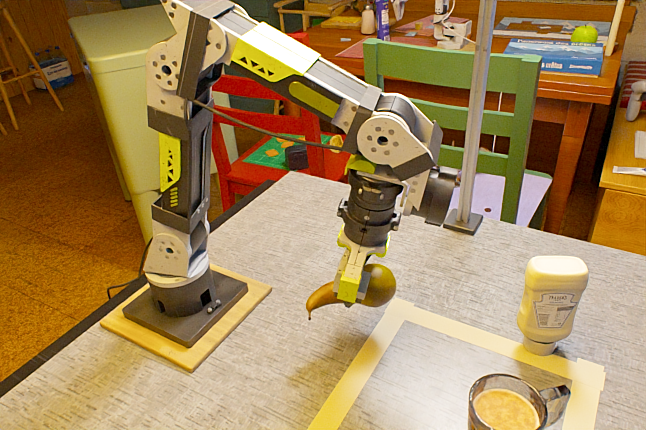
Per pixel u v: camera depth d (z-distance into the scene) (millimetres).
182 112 579
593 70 1467
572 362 681
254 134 3124
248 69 523
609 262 849
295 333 755
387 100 547
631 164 1621
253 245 948
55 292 1970
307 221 1005
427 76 1154
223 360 720
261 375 694
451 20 2140
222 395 670
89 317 815
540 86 1495
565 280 616
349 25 2124
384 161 539
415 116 562
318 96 518
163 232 694
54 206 2527
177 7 510
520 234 928
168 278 734
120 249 2185
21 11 3912
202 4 526
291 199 1079
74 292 1963
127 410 659
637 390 640
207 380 692
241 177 1712
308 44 1313
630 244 1600
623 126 1859
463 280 832
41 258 2164
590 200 2292
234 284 819
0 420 658
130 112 1640
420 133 581
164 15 2000
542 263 634
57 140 3225
